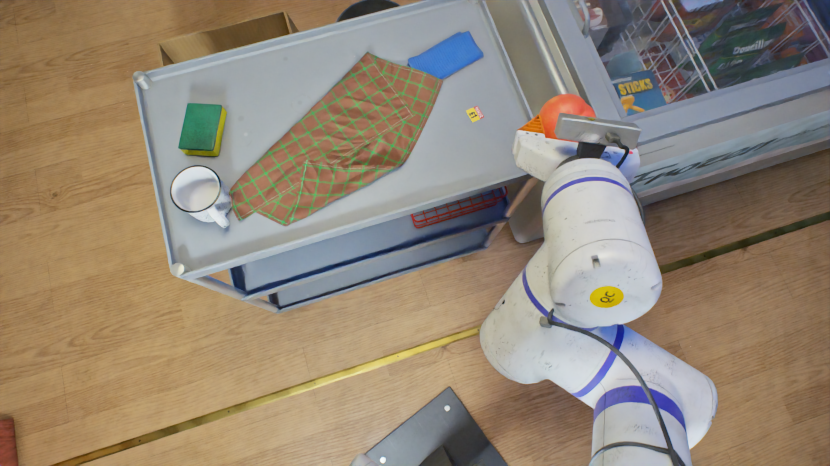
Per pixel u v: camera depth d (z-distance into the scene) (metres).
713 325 1.764
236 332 1.726
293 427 1.650
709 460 1.648
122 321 1.728
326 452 1.632
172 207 0.956
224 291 1.113
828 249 1.845
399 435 1.638
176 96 1.018
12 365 1.683
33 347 1.700
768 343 1.751
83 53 1.998
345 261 1.290
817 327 1.769
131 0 2.067
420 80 1.023
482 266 1.803
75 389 1.667
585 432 1.663
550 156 0.602
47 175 1.861
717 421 1.680
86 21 2.036
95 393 1.665
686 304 1.781
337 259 1.291
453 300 1.769
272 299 1.608
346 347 1.720
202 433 1.639
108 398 1.662
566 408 1.682
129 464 1.611
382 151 0.993
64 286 1.756
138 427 1.640
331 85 1.031
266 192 0.965
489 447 1.634
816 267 1.826
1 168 1.865
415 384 1.692
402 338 1.731
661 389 0.493
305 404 1.669
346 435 1.646
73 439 1.627
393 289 1.775
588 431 1.664
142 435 1.634
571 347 0.522
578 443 1.654
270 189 0.967
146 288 1.759
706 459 1.648
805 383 1.718
